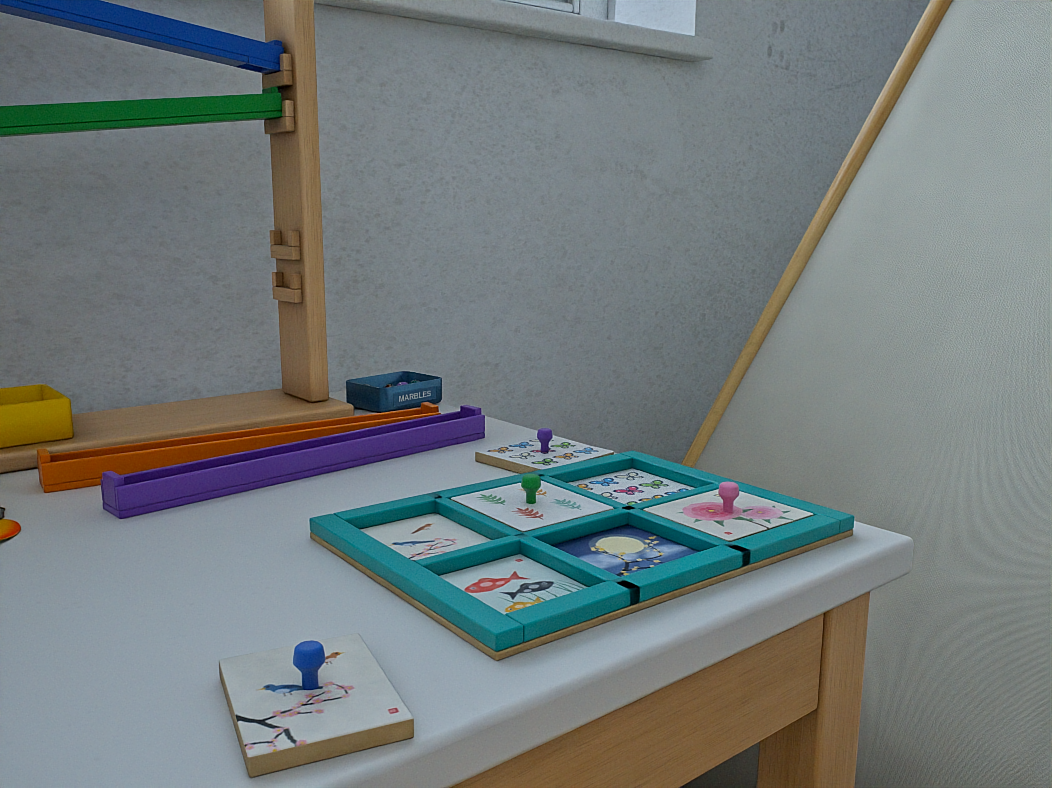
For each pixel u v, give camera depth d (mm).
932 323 784
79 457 611
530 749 342
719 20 1218
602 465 610
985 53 798
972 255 768
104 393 800
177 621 401
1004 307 737
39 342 761
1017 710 668
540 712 341
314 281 773
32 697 338
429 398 845
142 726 320
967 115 800
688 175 1226
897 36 1487
